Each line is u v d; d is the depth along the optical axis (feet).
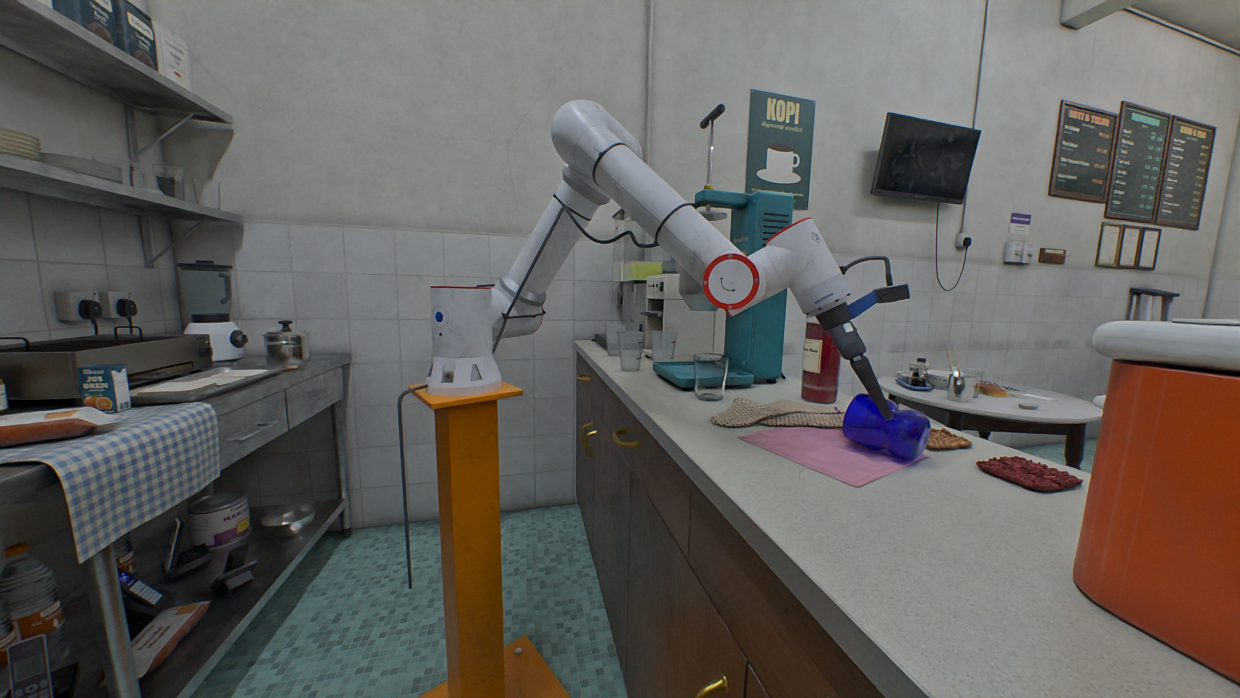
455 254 6.002
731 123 6.919
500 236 6.140
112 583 2.461
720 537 1.749
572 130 2.075
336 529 6.053
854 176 7.735
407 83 5.560
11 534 3.383
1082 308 10.090
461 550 2.689
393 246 5.765
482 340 2.611
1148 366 0.941
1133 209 10.133
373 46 5.395
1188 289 11.295
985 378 9.444
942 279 8.667
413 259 5.858
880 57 7.547
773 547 1.296
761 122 7.049
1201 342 0.855
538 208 6.251
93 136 4.125
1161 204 10.430
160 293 4.904
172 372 3.798
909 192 7.783
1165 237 10.705
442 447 2.684
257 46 5.059
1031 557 1.234
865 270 8.076
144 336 3.912
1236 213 11.077
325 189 5.466
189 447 2.861
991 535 1.349
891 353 8.549
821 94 7.313
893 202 8.067
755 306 3.480
